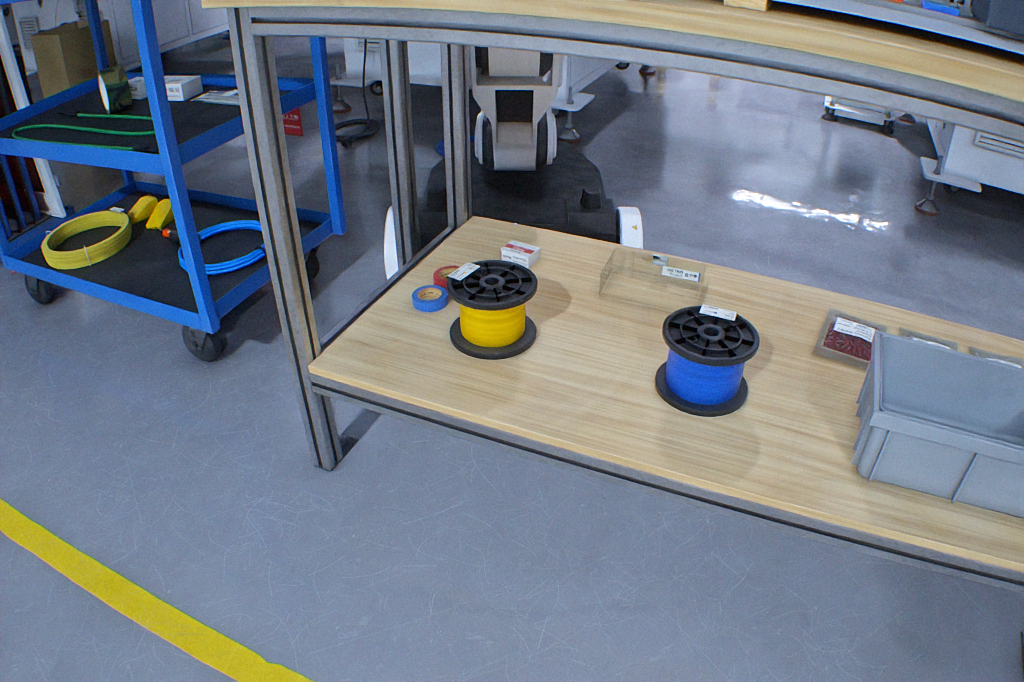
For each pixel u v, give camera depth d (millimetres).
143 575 1049
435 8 683
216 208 1802
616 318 1220
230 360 1508
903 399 1017
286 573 1071
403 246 1526
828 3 602
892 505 878
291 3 738
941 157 2100
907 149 2723
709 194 2231
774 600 1039
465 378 1085
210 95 1475
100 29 1640
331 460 1241
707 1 631
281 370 1482
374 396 1083
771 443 976
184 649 949
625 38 650
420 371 1098
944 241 2039
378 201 2156
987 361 934
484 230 1478
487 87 1487
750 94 3216
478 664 958
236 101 1448
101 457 1257
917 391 1001
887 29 595
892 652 953
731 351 977
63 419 1339
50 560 1054
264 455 1279
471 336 1130
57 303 1701
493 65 1418
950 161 2121
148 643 951
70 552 1072
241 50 827
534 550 1121
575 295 1277
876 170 2492
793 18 587
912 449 859
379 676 937
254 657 948
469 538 1139
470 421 1033
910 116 3035
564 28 667
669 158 2476
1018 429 959
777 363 1124
